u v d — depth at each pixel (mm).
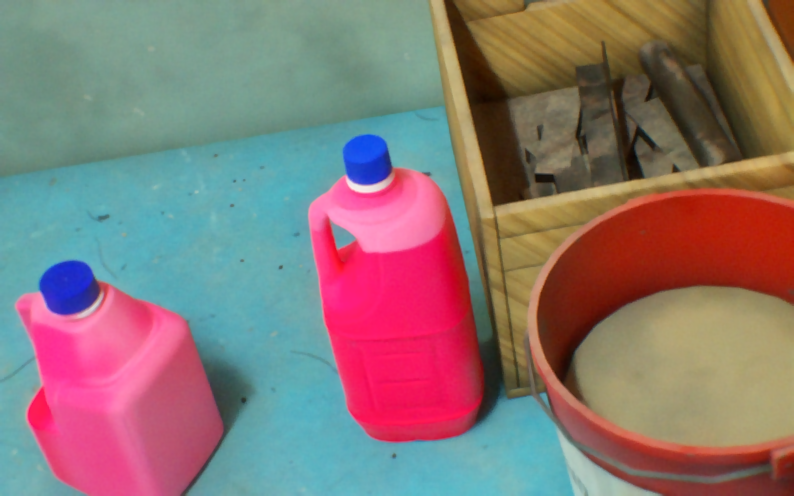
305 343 1402
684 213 1134
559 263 1099
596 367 1120
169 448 1253
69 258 1538
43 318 1199
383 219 1126
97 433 1213
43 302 1213
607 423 979
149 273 1504
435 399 1247
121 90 1584
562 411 1032
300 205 1544
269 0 1521
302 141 1620
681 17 1488
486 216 1168
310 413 1340
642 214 1129
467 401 1260
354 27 1551
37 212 1599
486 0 1450
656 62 1424
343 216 1136
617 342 1133
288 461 1304
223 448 1325
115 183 1615
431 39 1568
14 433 1374
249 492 1285
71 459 1269
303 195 1555
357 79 1596
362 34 1557
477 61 1498
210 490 1293
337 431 1320
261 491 1284
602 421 981
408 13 1544
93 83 1575
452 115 1373
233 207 1558
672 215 1135
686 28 1497
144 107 1601
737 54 1391
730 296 1154
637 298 1176
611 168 1365
